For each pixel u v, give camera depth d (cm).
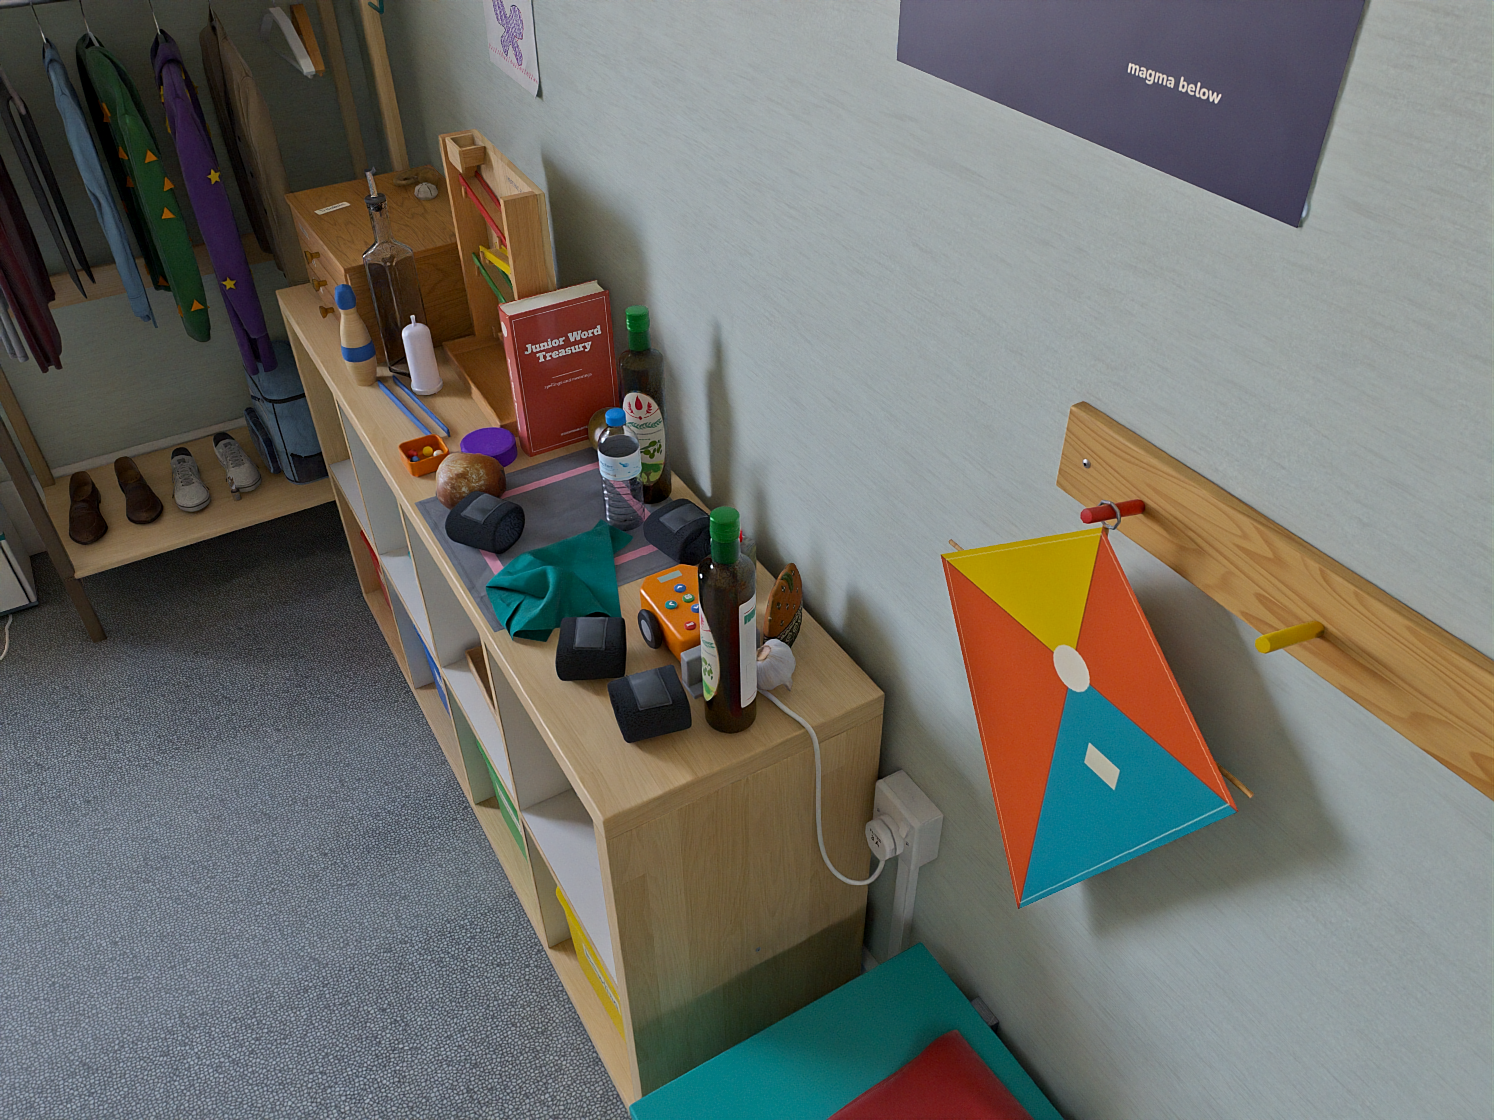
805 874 150.9
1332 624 78.4
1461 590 71.1
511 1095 179.2
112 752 234.5
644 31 139.9
